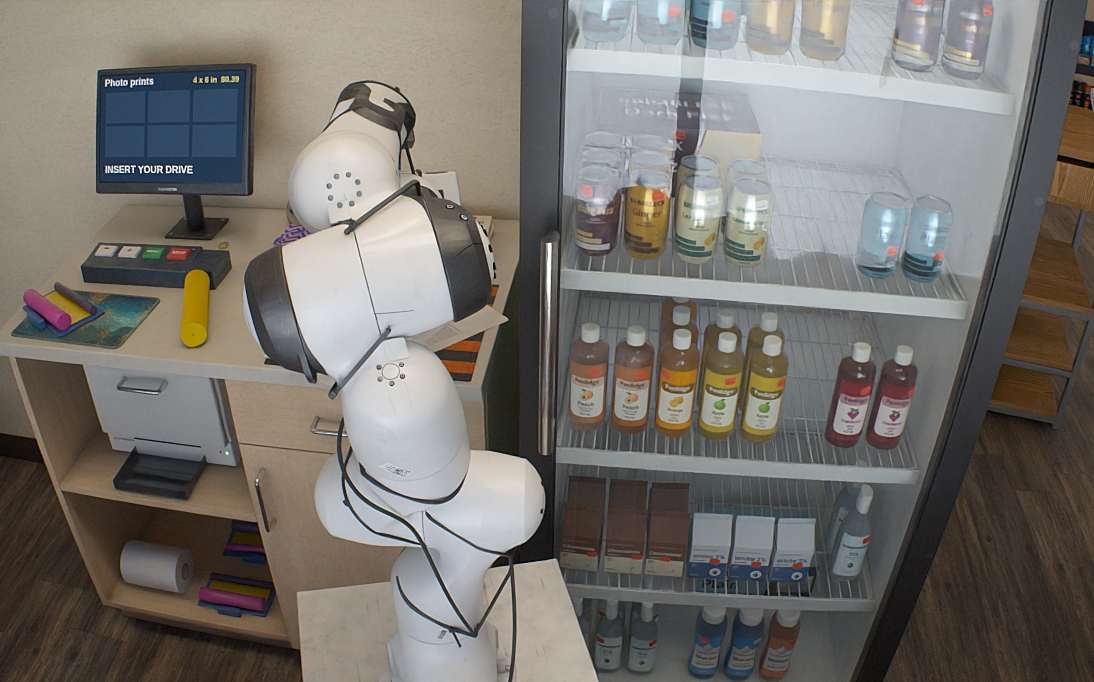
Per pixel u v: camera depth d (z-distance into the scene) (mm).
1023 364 2853
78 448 1912
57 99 1949
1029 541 2477
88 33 1857
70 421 1874
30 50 1882
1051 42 1031
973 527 2534
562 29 1094
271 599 2091
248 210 2058
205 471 1903
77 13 1831
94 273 1755
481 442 1615
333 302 749
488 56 1847
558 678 1229
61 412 1835
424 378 785
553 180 1202
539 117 1157
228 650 2093
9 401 2485
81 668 1982
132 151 1797
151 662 2031
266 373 1546
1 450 2601
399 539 995
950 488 1421
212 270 1735
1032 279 2820
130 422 1849
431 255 767
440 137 1950
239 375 1554
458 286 776
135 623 2128
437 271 768
